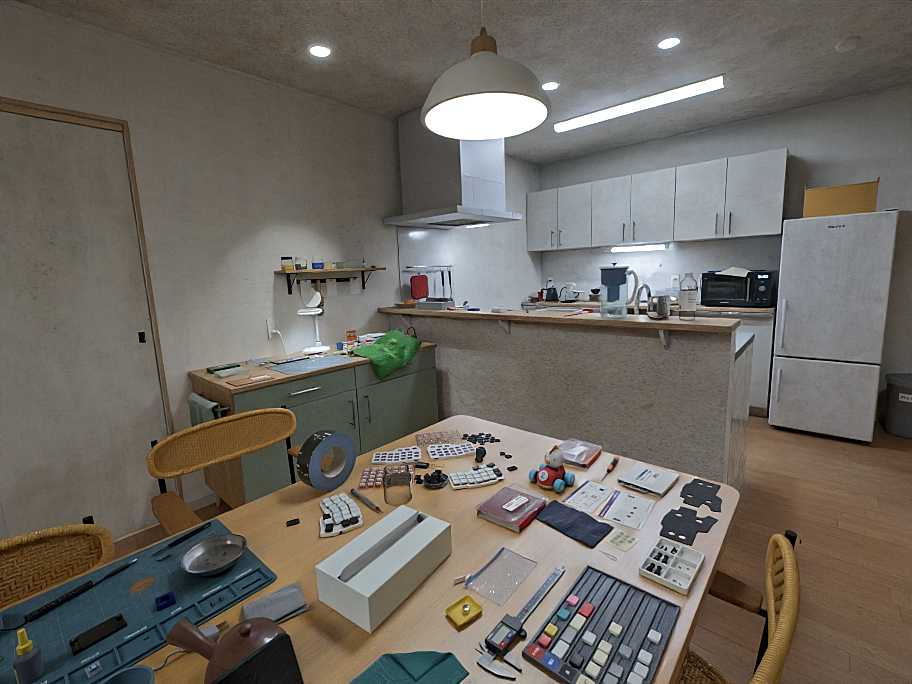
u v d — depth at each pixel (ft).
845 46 7.272
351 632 2.070
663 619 2.067
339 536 2.833
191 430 4.427
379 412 8.105
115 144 6.400
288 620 2.157
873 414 8.818
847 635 4.552
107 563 2.651
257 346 8.160
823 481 7.684
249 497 6.336
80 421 6.323
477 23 6.376
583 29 6.650
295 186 8.504
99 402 6.475
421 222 10.063
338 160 9.191
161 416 7.101
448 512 3.065
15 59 5.528
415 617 2.145
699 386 6.018
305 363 7.527
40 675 1.888
